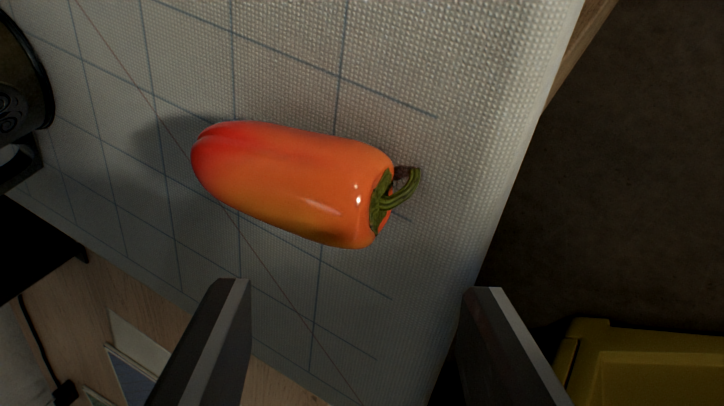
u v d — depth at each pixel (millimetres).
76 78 297
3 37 293
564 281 1345
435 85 185
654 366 1201
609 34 1002
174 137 279
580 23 648
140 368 791
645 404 1129
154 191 317
